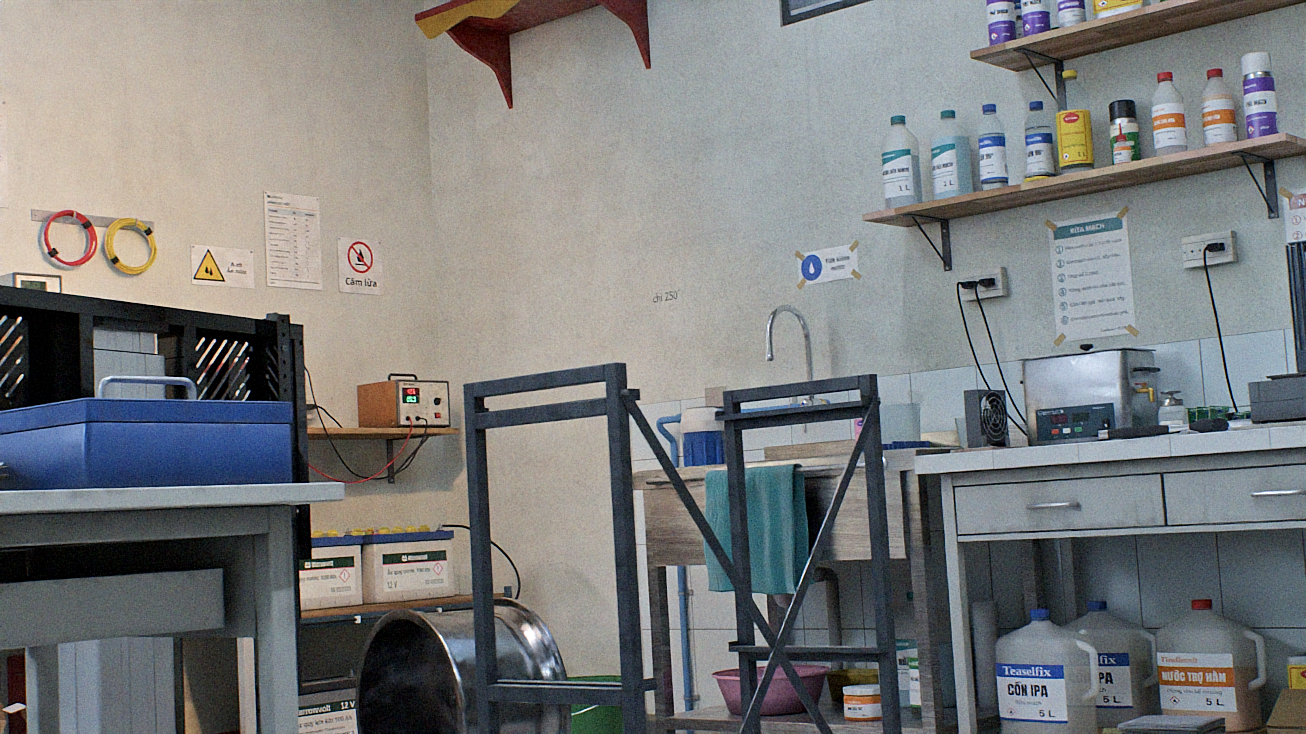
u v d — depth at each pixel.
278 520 1.848
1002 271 4.365
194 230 5.147
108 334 2.820
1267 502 3.329
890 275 4.616
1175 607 4.053
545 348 5.475
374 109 5.711
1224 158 3.878
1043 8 4.137
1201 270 4.040
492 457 5.621
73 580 1.729
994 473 3.726
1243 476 3.362
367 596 5.004
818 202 4.783
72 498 1.631
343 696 4.880
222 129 5.258
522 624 4.263
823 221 4.769
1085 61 4.256
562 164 5.452
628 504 2.271
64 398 2.749
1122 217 4.175
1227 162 3.928
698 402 5.045
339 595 4.879
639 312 5.213
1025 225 4.351
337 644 5.375
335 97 5.595
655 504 4.400
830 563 4.713
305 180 5.471
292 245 5.403
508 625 4.251
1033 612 3.808
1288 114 3.915
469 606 5.195
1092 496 3.573
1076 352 3.991
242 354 3.165
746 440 4.921
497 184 5.648
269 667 1.831
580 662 5.329
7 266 4.694
